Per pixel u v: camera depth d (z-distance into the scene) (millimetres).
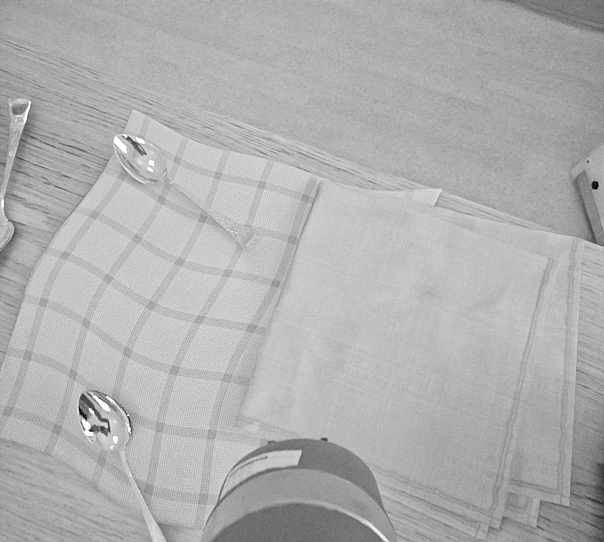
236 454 330
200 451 331
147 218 382
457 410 332
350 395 335
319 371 341
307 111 1449
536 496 318
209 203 385
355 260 364
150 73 1499
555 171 1375
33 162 399
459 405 333
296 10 1558
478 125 1423
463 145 1405
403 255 364
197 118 409
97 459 330
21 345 354
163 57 1515
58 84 421
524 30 1517
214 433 334
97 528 319
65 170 397
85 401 324
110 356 351
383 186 387
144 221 381
